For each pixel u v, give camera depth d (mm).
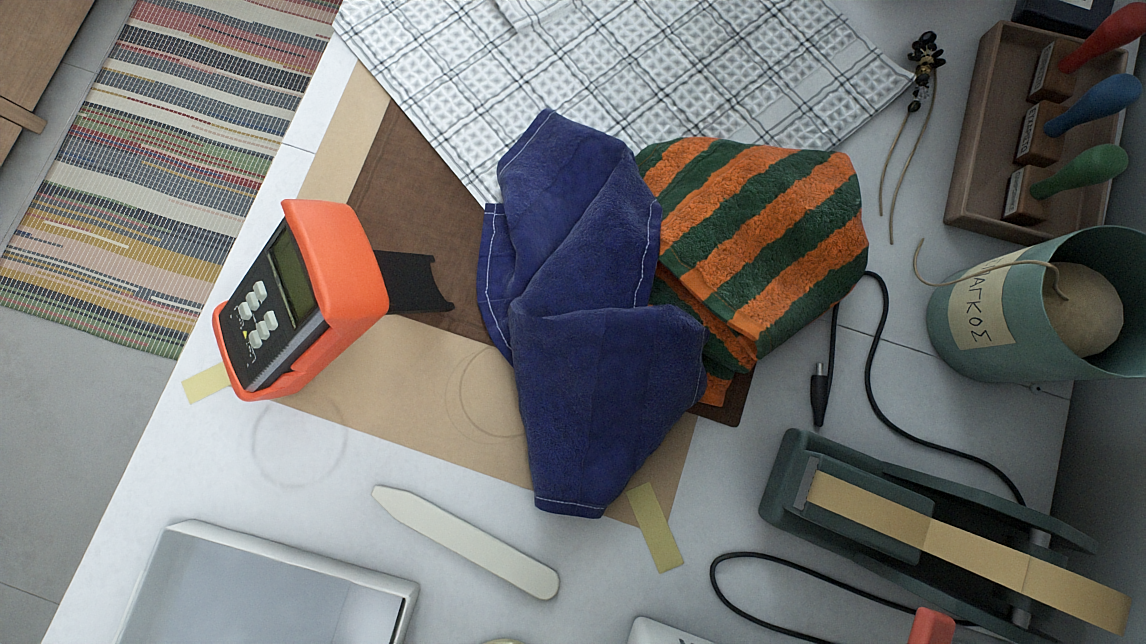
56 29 1130
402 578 311
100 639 306
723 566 311
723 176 316
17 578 1008
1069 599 215
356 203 350
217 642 298
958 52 368
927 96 347
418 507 313
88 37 1205
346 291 230
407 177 353
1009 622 234
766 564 311
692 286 299
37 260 1112
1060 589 217
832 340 328
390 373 331
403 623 290
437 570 312
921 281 333
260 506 318
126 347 1083
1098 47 316
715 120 356
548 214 333
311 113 362
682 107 358
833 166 320
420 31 368
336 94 365
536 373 305
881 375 330
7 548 1018
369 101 364
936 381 329
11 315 1095
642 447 304
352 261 237
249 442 325
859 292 339
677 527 315
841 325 336
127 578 312
